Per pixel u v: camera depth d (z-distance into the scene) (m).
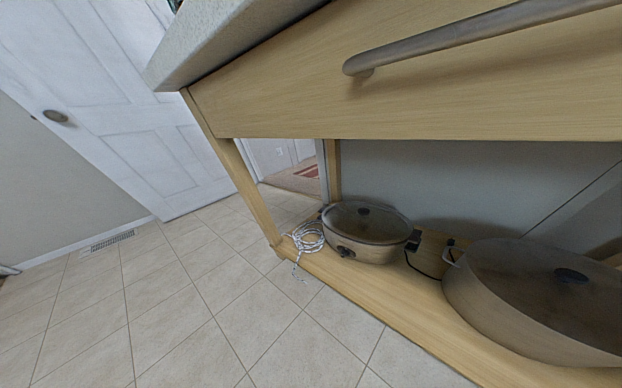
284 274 0.717
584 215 0.450
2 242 0.862
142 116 0.939
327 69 0.136
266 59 0.165
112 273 0.839
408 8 0.091
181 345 0.528
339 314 0.555
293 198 1.342
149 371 0.480
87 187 0.994
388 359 0.445
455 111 0.106
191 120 1.110
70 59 0.721
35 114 0.707
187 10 0.140
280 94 0.182
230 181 1.476
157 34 0.873
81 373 0.494
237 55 0.191
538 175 0.456
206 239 0.997
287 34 0.138
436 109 0.111
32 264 0.955
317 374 0.435
